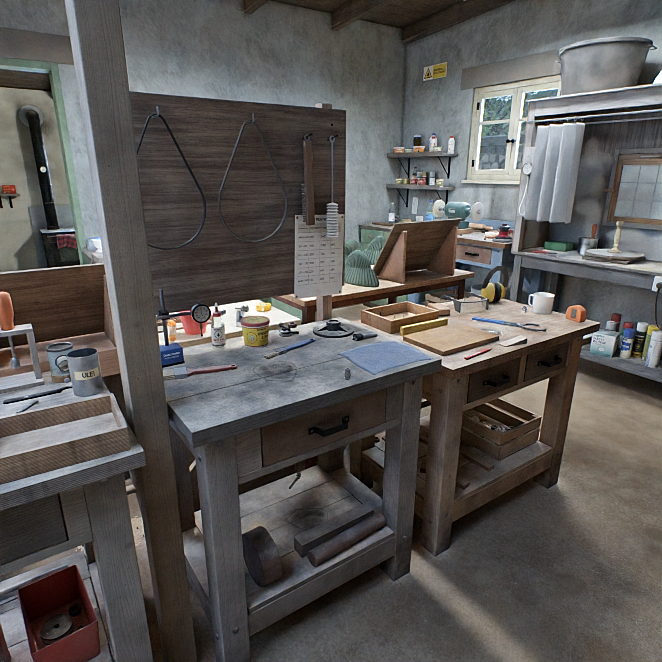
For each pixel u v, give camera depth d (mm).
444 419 1671
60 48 3265
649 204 3116
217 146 1450
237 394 1254
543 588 1711
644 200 3136
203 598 1457
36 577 1463
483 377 1719
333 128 1656
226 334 1824
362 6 3949
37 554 992
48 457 939
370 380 1344
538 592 1695
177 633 1358
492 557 1848
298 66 4249
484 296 2301
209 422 1114
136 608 1155
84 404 1122
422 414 2938
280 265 1680
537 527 2005
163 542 1254
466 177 4525
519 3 3795
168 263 1460
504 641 1518
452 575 1766
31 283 1468
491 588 1711
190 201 1448
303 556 1554
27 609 1339
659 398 3150
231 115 1449
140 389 1111
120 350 1095
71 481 948
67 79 3337
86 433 1068
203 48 3775
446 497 1785
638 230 3218
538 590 1703
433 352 1684
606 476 2341
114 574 1099
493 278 3718
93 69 899
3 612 1386
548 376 1982
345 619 1591
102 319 1714
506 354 1689
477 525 2016
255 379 1346
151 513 1212
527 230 3580
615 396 3177
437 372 1601
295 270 1719
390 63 4774
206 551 1305
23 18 3121
